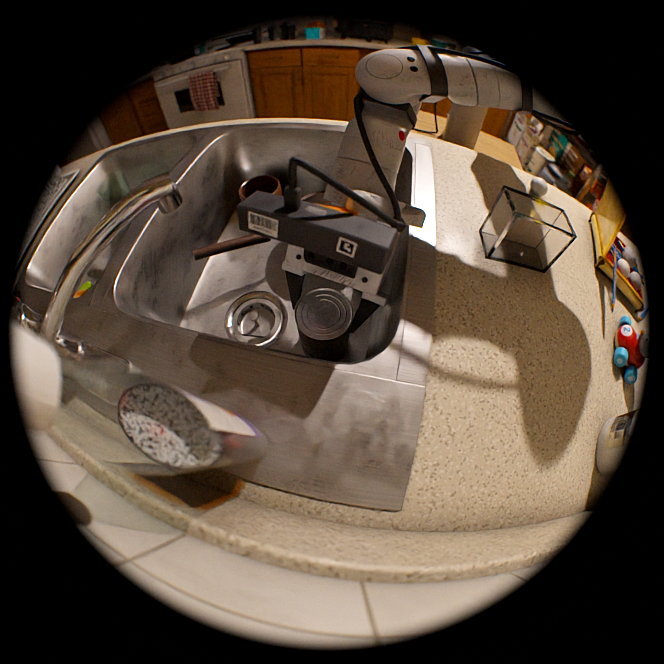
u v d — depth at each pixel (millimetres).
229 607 66
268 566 120
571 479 212
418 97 231
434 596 95
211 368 267
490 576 110
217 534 129
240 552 125
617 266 300
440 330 285
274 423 249
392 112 260
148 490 145
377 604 90
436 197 361
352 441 243
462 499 220
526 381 262
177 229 421
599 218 321
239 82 1260
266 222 211
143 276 367
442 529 210
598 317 293
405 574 119
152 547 90
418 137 430
